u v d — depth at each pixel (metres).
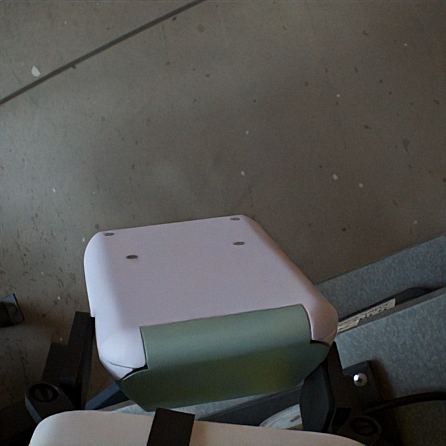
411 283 1.019
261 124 1.176
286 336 0.241
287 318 0.243
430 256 1.010
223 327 0.239
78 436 0.191
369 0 1.120
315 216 1.165
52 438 0.189
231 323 0.240
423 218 1.125
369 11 1.122
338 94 1.143
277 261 0.287
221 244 0.308
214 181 1.200
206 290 0.264
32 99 1.268
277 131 1.170
